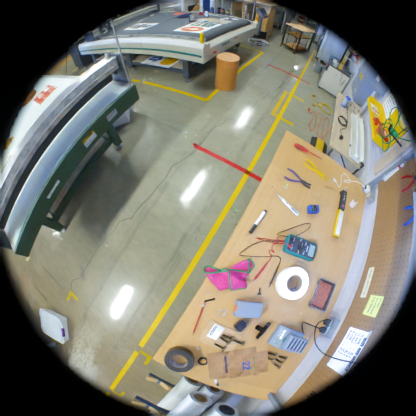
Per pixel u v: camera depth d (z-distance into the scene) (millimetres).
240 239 882
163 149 2068
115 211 1832
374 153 1000
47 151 1008
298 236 891
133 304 1555
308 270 838
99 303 1527
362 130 1175
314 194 965
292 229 901
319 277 825
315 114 2370
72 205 1835
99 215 1812
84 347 1325
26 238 865
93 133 1135
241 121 2230
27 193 900
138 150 2062
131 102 1305
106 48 2079
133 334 1453
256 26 2234
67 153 999
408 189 521
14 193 756
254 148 2103
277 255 861
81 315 1457
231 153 2070
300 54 3163
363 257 754
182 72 2319
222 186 1944
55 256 1636
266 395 603
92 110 1119
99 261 1664
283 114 2318
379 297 468
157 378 1047
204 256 1728
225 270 807
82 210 1821
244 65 2714
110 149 2068
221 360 692
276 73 2689
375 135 865
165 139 2113
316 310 770
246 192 1931
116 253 1701
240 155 2066
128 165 1999
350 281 762
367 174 1040
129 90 1195
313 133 2242
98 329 1429
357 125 1173
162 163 2011
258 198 946
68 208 1822
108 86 1213
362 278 653
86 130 1058
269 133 2186
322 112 2415
